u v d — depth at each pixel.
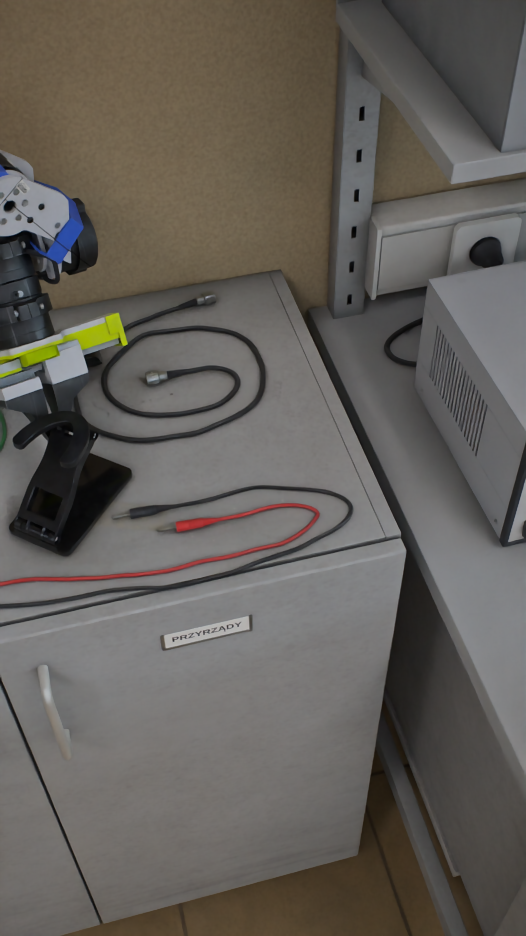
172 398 1.084
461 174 0.783
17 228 0.866
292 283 1.254
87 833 1.227
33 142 1.031
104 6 0.949
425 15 0.870
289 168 1.131
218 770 1.189
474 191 1.198
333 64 1.051
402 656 1.449
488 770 1.177
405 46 0.904
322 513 0.974
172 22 0.976
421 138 0.828
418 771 1.500
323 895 1.562
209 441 1.041
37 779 1.093
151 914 1.549
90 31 0.963
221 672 1.023
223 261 1.203
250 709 1.097
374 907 1.548
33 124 1.017
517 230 1.192
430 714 1.369
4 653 0.902
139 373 1.111
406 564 1.333
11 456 1.033
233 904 1.556
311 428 1.050
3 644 0.892
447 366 1.059
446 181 1.198
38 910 1.369
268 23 1.001
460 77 0.827
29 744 1.034
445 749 1.333
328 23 1.017
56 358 0.935
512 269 1.065
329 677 1.089
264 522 0.968
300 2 0.993
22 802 1.124
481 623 0.969
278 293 1.198
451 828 1.383
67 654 0.929
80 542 0.957
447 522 1.052
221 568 0.933
